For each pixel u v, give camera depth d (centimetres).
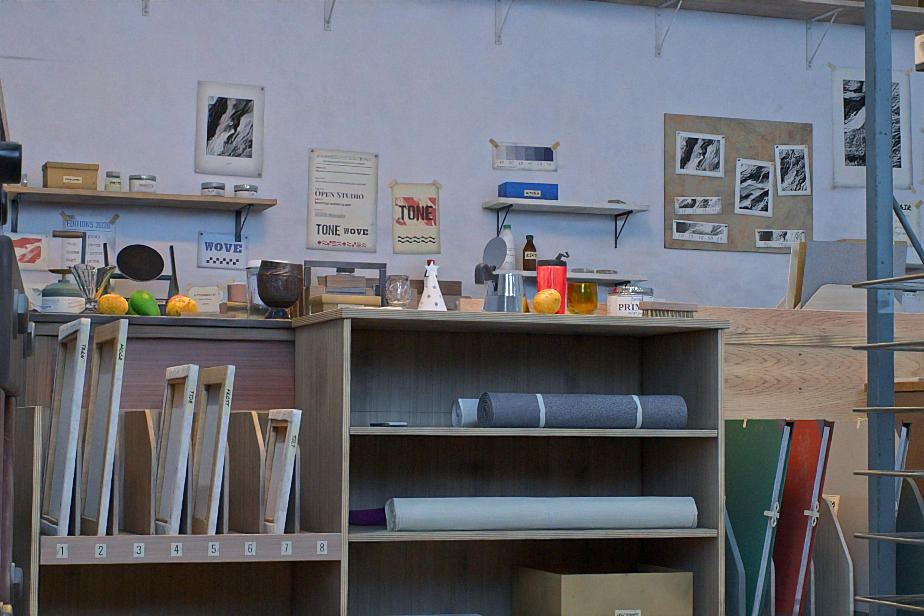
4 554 110.1
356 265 513.1
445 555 487.2
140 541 414.5
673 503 465.6
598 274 781.7
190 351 479.0
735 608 466.2
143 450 434.3
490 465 492.9
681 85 821.5
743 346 526.5
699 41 825.8
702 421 473.5
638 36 816.0
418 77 780.8
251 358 484.2
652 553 499.3
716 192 822.2
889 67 256.3
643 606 461.6
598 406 458.6
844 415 535.9
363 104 772.0
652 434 459.4
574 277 778.0
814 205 839.9
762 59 835.8
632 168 811.0
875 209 254.4
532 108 797.1
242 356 483.5
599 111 807.5
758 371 527.6
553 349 501.0
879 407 239.1
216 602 466.4
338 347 438.3
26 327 88.7
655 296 810.8
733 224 824.0
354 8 773.3
